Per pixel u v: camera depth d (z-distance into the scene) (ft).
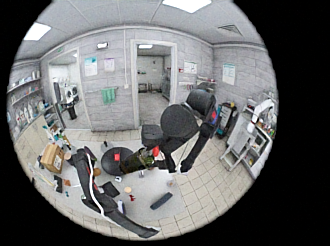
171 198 0.872
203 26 3.069
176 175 3.183
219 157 3.302
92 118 6.301
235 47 2.741
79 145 2.150
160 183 1.267
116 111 6.405
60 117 5.864
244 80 2.923
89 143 2.324
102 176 1.361
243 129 1.933
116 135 6.433
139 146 2.370
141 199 0.923
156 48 11.480
